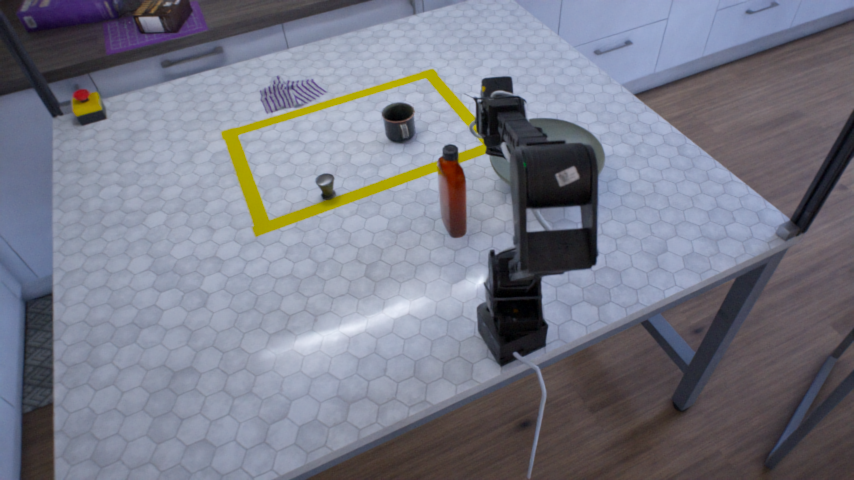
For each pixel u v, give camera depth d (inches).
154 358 42.62
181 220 52.38
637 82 115.25
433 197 52.81
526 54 68.66
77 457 37.76
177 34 69.34
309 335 43.34
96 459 37.61
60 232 52.09
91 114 62.74
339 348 42.45
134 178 56.71
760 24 115.65
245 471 36.63
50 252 81.53
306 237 50.19
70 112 64.91
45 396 76.87
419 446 70.23
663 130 57.75
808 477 65.52
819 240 89.04
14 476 68.91
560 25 93.90
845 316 79.62
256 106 64.06
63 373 42.12
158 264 48.90
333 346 42.59
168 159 58.47
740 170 100.58
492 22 74.30
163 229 51.71
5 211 74.81
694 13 105.42
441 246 48.72
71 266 49.22
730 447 68.28
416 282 46.25
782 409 71.10
